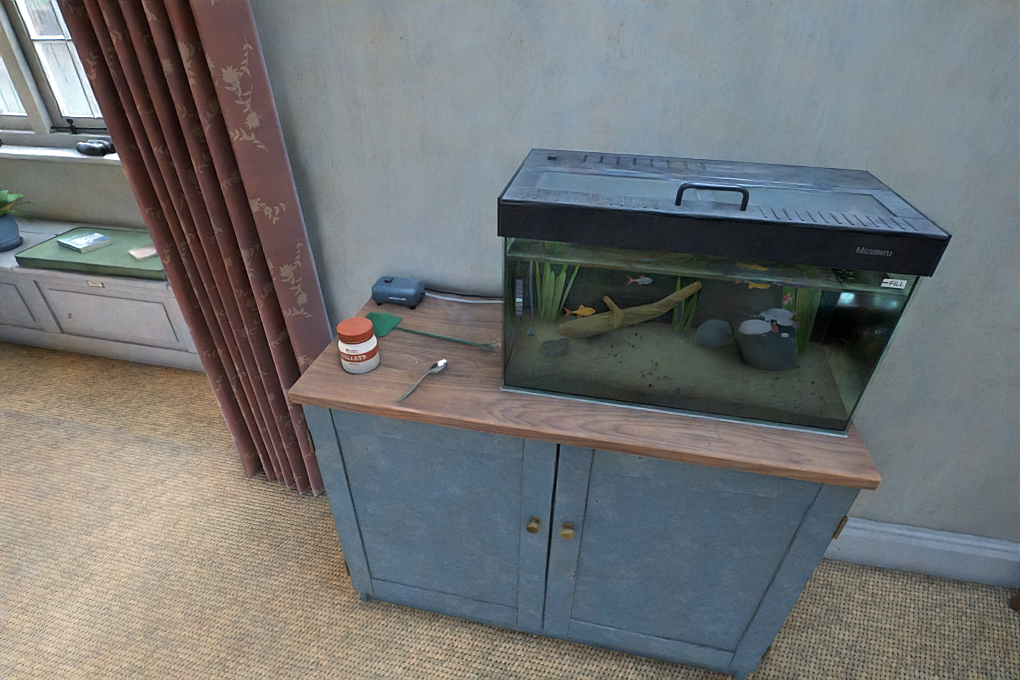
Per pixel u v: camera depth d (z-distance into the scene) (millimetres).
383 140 1144
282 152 1143
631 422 906
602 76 989
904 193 989
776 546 956
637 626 1187
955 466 1294
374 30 1026
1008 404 1175
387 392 968
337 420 1005
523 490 1004
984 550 1402
